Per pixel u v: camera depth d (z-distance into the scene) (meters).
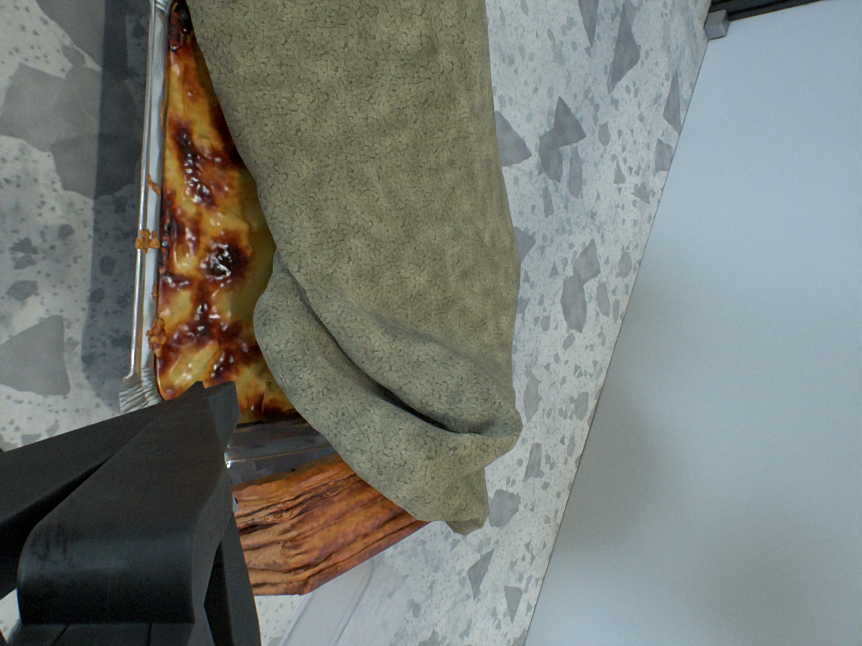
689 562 0.444
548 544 0.506
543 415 0.481
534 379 0.467
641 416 0.512
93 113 0.234
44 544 0.070
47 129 0.223
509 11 0.404
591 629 0.466
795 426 0.439
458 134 0.263
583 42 0.471
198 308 0.235
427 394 0.234
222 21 0.212
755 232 0.519
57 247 0.229
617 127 0.521
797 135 0.533
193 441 0.100
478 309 0.300
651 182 0.577
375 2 0.225
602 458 0.518
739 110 0.580
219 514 0.082
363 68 0.233
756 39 0.603
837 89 0.529
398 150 0.248
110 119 0.238
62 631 0.068
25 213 0.221
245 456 0.243
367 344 0.232
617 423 0.523
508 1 0.403
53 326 0.231
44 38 0.220
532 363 0.463
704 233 0.548
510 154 0.420
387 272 0.252
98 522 0.072
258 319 0.225
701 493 0.459
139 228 0.205
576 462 0.526
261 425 0.259
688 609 0.432
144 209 0.207
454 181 0.274
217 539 0.080
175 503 0.076
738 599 0.416
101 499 0.079
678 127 0.608
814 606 0.390
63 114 0.227
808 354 0.454
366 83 0.235
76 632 0.068
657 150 0.580
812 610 0.389
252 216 0.245
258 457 0.246
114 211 0.242
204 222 0.234
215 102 0.233
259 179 0.226
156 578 0.068
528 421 0.467
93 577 0.068
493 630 0.460
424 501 0.219
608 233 0.528
